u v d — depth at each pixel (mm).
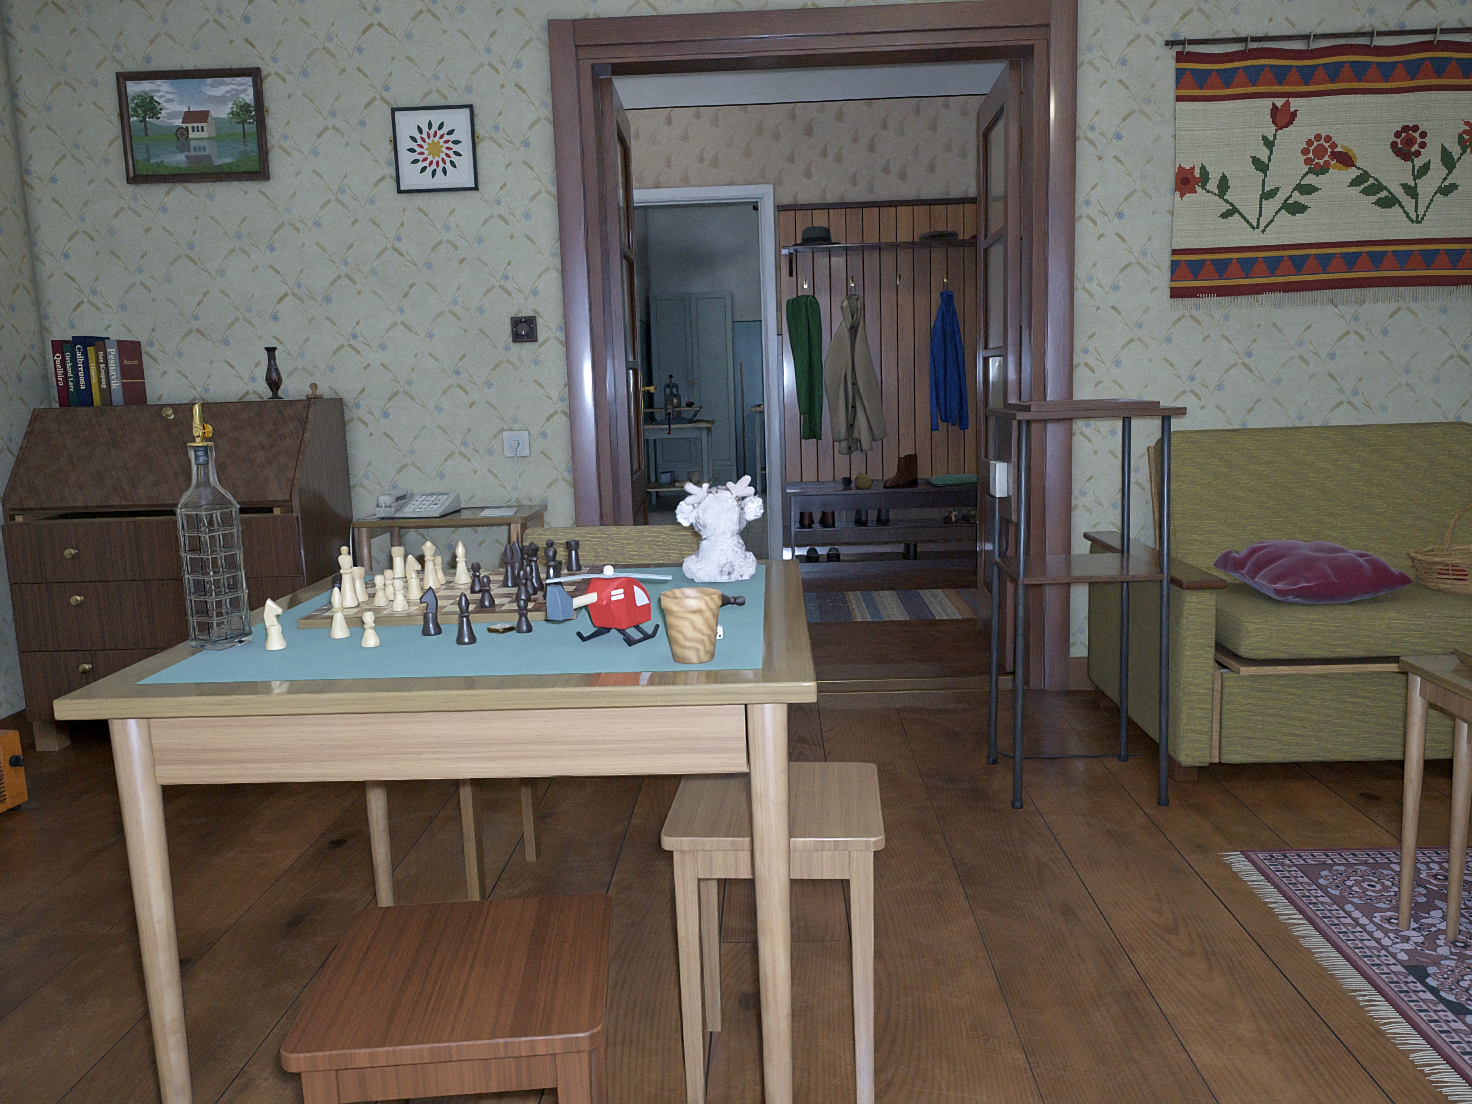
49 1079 1820
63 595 3421
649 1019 1934
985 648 4434
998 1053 1804
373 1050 1085
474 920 1339
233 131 3629
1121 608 3049
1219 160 3555
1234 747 2883
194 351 3752
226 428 3490
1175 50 3513
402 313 3711
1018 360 3880
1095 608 3586
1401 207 3561
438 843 2712
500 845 2688
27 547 3401
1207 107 3533
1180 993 1958
